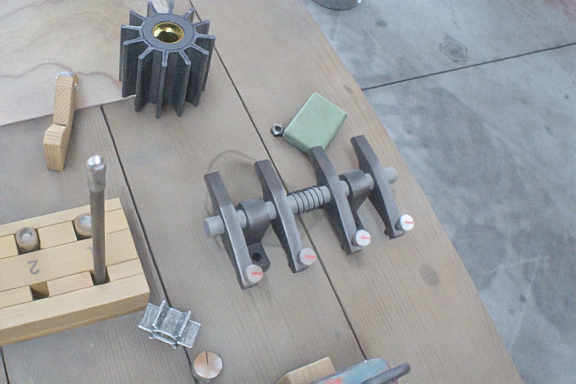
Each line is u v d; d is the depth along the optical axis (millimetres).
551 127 1723
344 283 511
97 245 395
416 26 1944
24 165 561
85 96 612
